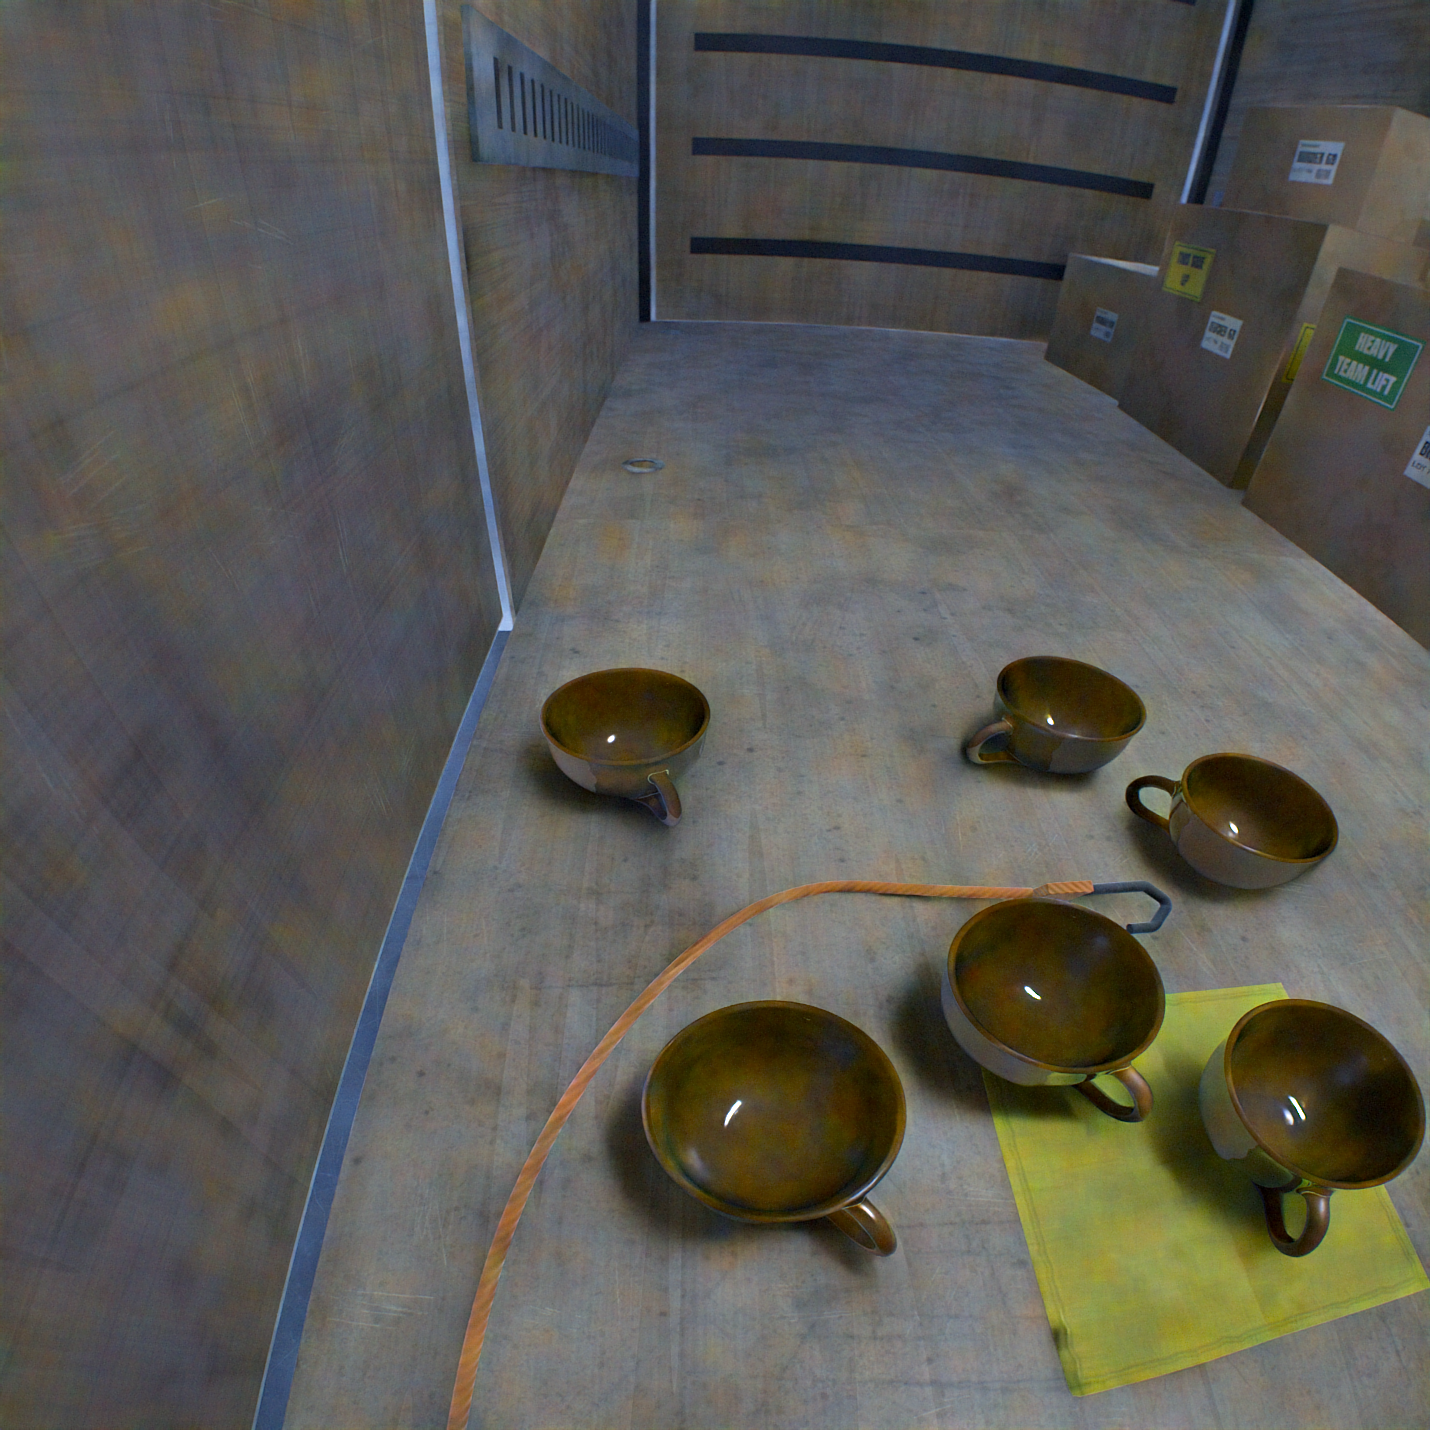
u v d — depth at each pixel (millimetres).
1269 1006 344
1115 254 1804
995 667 678
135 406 200
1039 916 403
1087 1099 370
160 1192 208
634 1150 351
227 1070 257
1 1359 131
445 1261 304
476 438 592
